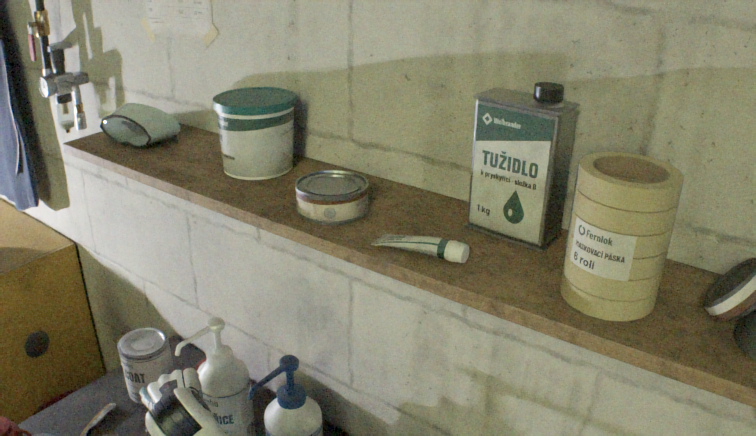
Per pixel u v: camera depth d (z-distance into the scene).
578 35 0.745
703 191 0.716
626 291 0.627
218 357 1.140
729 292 0.574
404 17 0.879
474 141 0.792
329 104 1.015
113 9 1.281
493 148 0.776
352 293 1.132
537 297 0.686
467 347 1.017
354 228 0.835
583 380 0.906
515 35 0.793
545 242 0.780
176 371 0.920
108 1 1.284
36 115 1.664
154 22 1.208
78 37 1.401
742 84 0.649
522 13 0.777
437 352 1.060
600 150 0.779
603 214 0.607
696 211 0.729
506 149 0.765
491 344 0.986
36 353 1.706
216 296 1.398
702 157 0.704
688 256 0.753
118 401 1.327
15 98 1.604
